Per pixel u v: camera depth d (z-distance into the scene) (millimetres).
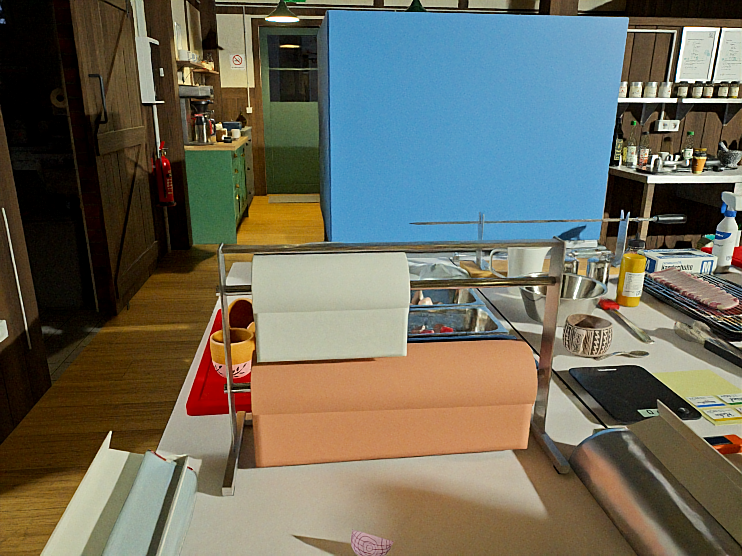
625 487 811
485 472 915
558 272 903
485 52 2028
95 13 3330
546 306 952
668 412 907
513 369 908
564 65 2076
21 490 1995
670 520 734
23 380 2448
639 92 3566
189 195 5199
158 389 2691
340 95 2012
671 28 3594
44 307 3699
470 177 2161
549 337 944
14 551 1728
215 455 954
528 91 2089
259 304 822
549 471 919
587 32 2051
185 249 5160
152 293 4006
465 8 7571
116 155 3633
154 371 2867
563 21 2029
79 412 2491
